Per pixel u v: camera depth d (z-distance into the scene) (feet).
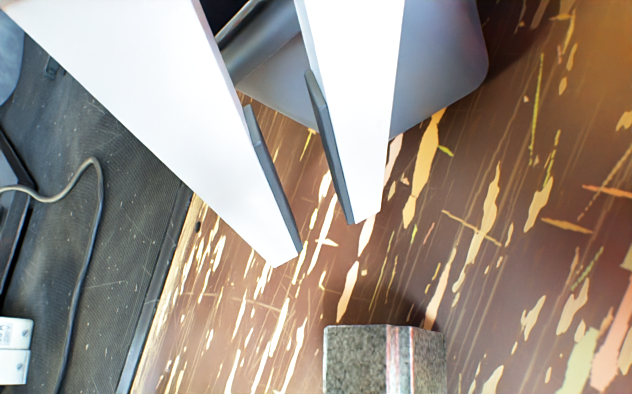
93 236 1.803
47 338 1.978
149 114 0.249
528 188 0.704
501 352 0.692
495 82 0.768
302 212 1.025
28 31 0.206
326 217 0.973
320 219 0.984
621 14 0.664
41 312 2.074
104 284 1.705
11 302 2.362
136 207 1.635
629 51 0.649
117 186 1.766
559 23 0.715
